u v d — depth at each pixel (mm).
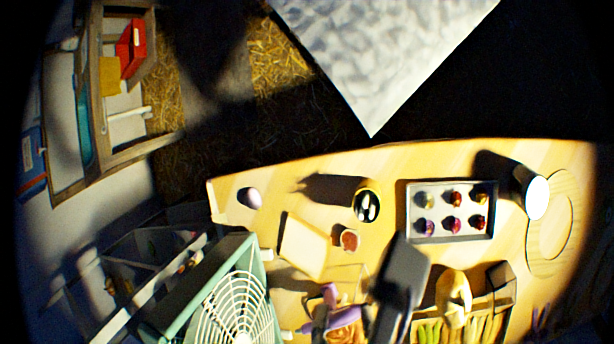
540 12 621
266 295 703
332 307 575
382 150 523
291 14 483
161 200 1911
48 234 746
